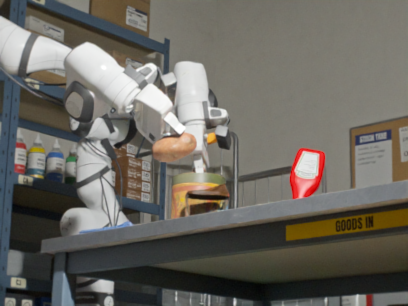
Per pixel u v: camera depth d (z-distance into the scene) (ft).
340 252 6.825
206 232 6.081
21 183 12.134
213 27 18.171
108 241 6.588
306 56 16.476
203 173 7.645
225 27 18.055
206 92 8.034
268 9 17.354
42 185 12.383
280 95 16.713
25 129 14.391
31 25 12.958
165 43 14.612
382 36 15.419
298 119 16.308
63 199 13.504
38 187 12.328
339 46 16.006
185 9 17.646
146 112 6.577
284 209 5.540
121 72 6.675
